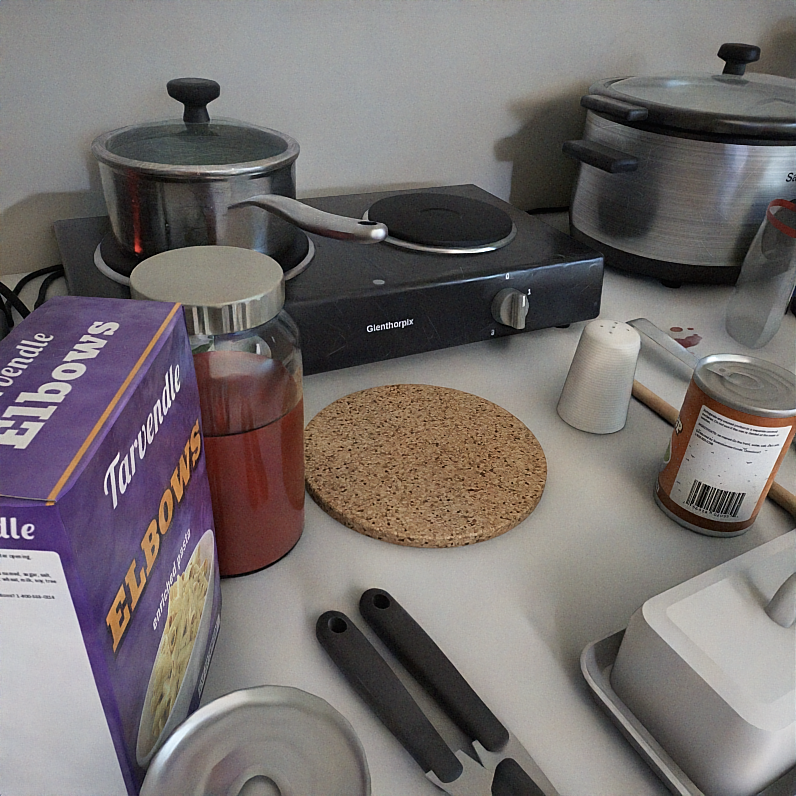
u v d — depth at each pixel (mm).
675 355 626
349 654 347
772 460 426
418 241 657
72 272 566
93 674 214
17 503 178
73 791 252
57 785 250
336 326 571
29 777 247
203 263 352
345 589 402
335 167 849
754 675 298
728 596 335
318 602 393
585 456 524
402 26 798
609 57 946
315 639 372
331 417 529
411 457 494
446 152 908
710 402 421
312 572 411
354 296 569
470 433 523
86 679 215
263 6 722
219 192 522
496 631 384
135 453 227
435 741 312
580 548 442
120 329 256
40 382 224
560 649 376
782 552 363
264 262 358
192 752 218
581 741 333
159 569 260
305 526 443
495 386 601
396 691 331
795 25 1069
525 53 886
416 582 410
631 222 779
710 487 441
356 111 825
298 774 214
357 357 591
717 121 691
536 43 886
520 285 643
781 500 483
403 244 660
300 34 752
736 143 702
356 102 819
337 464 482
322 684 350
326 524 446
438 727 334
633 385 597
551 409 576
